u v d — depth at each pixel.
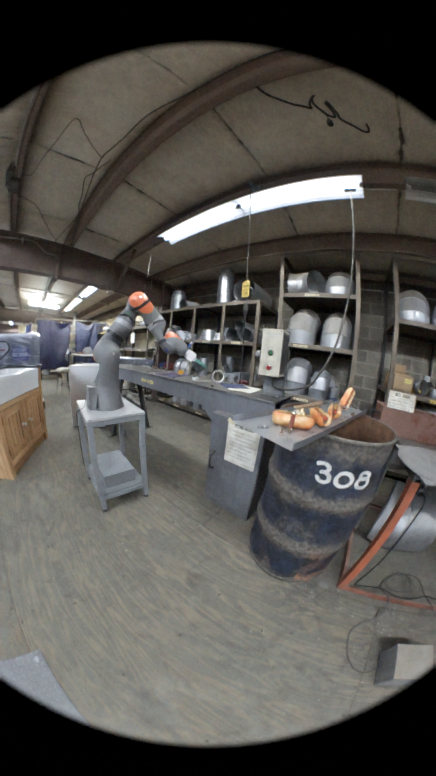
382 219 0.957
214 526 1.120
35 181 0.738
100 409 1.109
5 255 1.385
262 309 2.858
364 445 0.504
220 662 0.301
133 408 1.237
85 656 0.213
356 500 0.554
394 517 0.469
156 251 2.625
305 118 0.348
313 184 0.862
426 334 1.426
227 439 1.188
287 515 0.697
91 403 1.095
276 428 0.602
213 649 0.362
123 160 0.876
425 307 1.203
